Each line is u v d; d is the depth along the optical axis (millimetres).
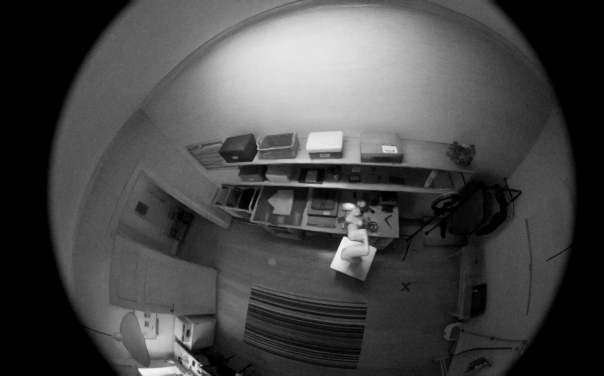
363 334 1664
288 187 2115
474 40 272
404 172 1380
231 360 1621
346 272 1487
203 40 479
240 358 1651
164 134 1563
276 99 1079
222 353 1702
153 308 1054
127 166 1085
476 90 547
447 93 690
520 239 666
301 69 843
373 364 1345
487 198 991
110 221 839
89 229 498
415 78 706
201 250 2927
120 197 999
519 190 703
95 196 627
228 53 735
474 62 399
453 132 921
